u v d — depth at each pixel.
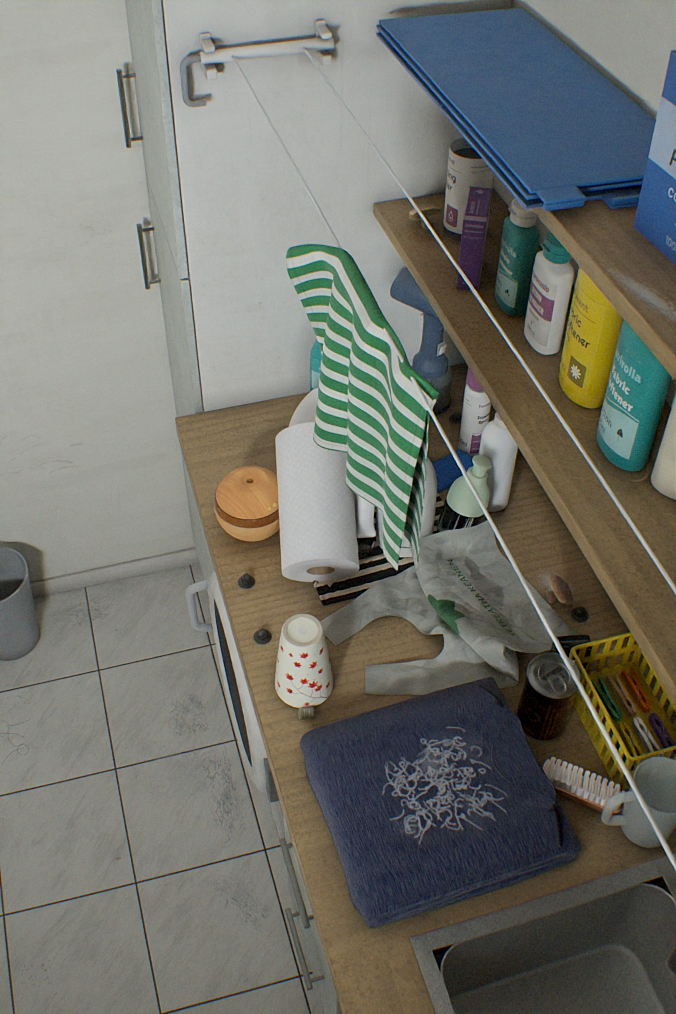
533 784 1.369
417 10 1.558
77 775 2.425
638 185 1.171
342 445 1.226
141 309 2.290
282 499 1.645
